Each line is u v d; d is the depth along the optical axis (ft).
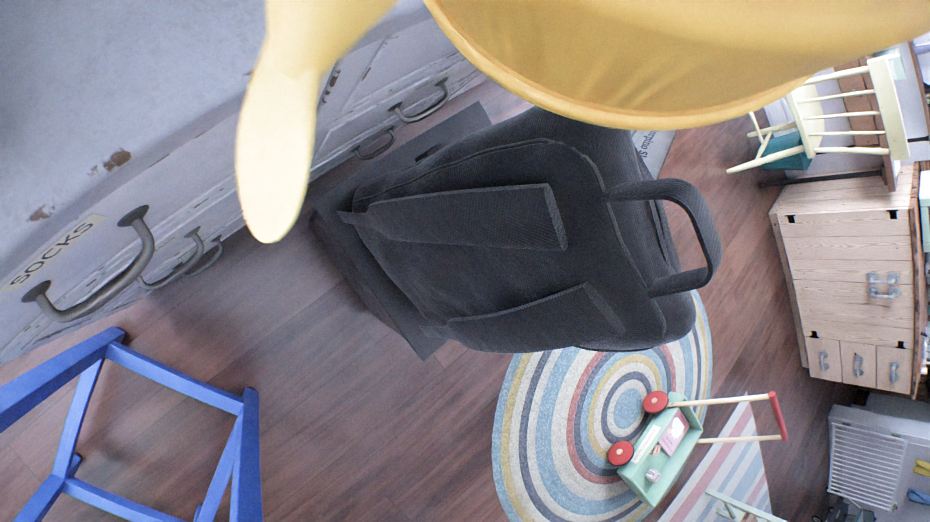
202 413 2.920
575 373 4.556
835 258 5.825
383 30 0.578
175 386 2.472
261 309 3.147
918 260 4.451
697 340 5.638
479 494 4.034
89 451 2.483
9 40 0.317
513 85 0.234
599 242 1.040
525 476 4.275
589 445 4.690
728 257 6.032
